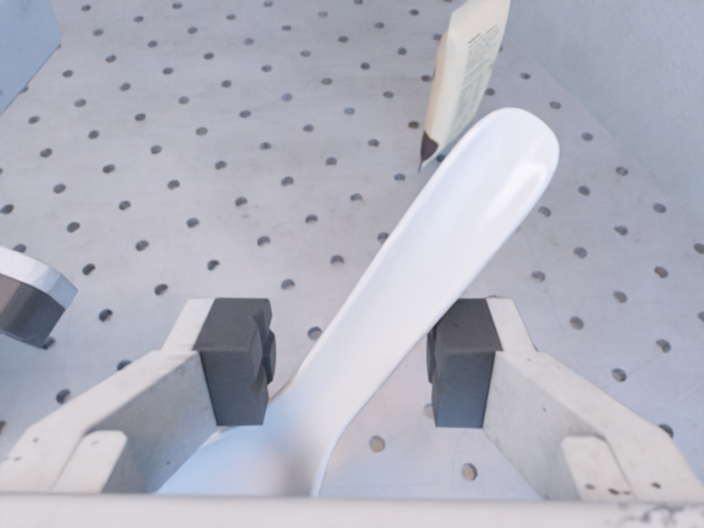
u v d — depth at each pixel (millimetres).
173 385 75
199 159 503
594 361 408
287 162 502
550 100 541
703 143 625
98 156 505
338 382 89
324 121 527
